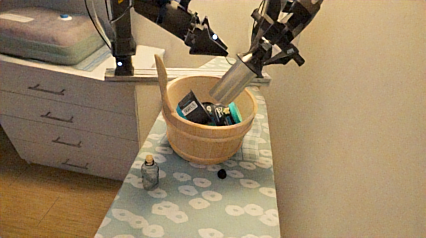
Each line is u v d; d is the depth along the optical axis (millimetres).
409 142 279
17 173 1480
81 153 1360
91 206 1378
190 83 690
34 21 1011
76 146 1255
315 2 444
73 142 1305
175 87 653
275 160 815
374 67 371
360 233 331
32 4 1287
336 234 386
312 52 657
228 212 520
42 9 1160
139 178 557
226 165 628
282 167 726
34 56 1028
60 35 959
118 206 494
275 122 914
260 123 800
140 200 512
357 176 362
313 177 507
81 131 1236
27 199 1358
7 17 1002
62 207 1349
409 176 271
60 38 959
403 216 269
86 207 1369
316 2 447
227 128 512
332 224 403
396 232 274
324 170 466
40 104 1151
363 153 358
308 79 649
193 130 517
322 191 458
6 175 1459
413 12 313
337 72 490
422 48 287
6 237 1190
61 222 1283
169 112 531
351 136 397
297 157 620
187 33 433
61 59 1012
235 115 591
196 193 547
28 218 1276
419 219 249
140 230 461
